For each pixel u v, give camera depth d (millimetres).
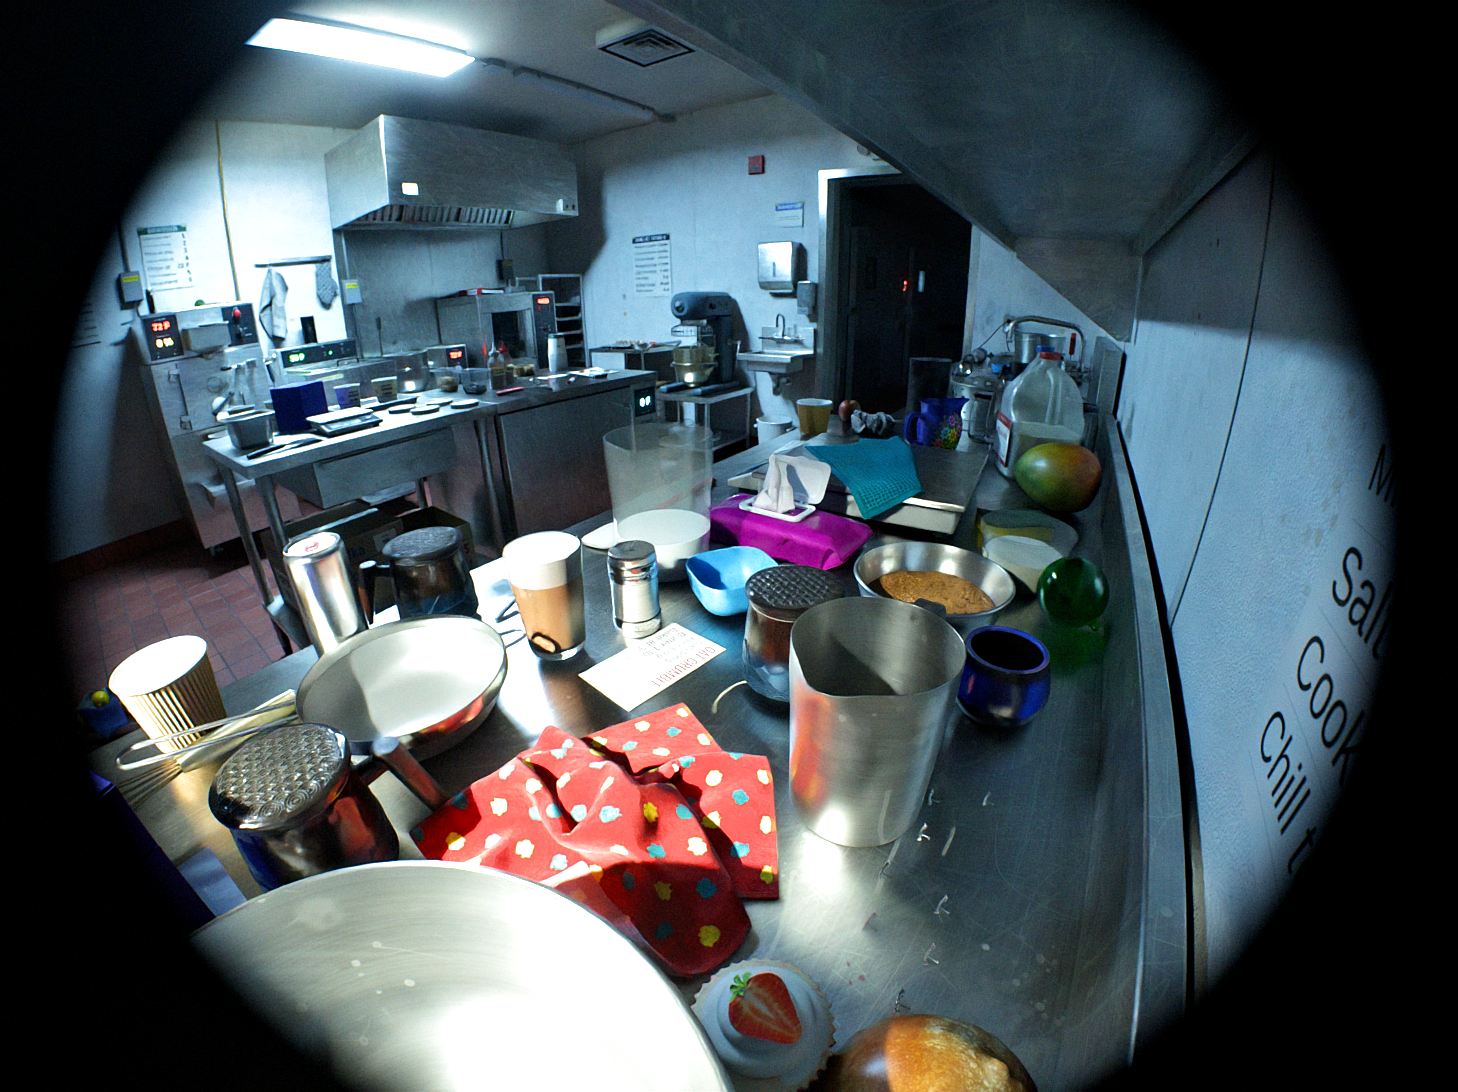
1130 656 389
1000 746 423
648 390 2668
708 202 4132
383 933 215
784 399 4377
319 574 449
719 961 274
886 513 832
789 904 310
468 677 508
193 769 360
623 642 578
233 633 2147
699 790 385
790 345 4142
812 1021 205
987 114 407
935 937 282
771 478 776
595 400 2388
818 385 4175
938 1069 175
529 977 221
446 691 494
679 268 4487
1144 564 496
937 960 269
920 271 8001
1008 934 278
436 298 4403
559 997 216
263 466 1347
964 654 318
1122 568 532
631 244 4664
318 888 202
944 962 267
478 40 2432
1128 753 311
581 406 2328
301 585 446
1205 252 466
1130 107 339
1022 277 3145
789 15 265
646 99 3595
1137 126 376
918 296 7899
